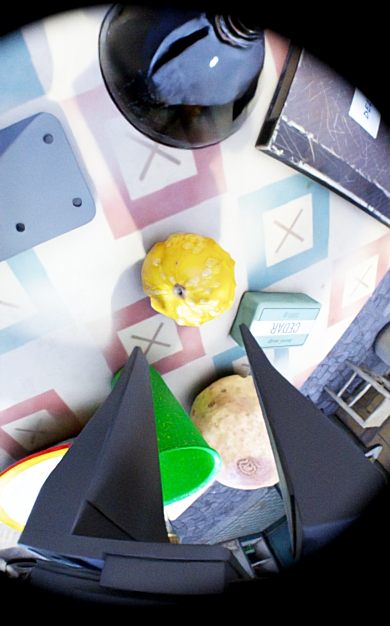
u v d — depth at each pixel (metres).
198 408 0.266
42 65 0.134
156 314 0.236
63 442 0.270
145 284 0.172
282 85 0.165
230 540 3.417
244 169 0.192
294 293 0.257
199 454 0.206
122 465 0.091
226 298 0.159
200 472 0.202
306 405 0.070
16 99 0.139
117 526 0.080
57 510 0.071
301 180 0.206
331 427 0.062
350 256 0.260
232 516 2.830
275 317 0.234
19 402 0.247
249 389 0.250
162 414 0.190
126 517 0.085
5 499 0.253
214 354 0.278
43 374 0.237
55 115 0.149
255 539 3.494
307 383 1.786
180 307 0.159
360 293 0.292
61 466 0.084
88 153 0.164
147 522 0.096
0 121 0.143
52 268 0.194
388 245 0.268
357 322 1.607
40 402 0.253
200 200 0.196
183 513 2.400
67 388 0.252
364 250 0.261
